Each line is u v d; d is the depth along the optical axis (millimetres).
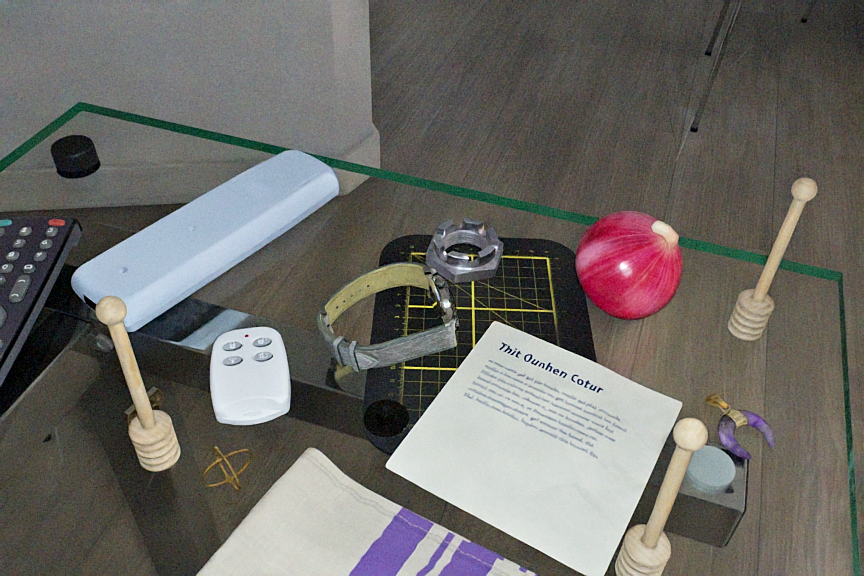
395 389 436
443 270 501
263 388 419
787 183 1894
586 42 2414
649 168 1923
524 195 1826
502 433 416
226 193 529
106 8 1465
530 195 1826
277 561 351
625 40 2432
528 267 515
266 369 428
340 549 358
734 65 2333
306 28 1538
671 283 456
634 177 1893
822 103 2184
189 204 519
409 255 520
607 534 377
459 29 2453
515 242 533
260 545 352
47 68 1529
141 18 1485
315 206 549
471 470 399
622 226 457
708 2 2663
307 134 1699
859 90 2245
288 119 1669
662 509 323
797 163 1959
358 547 359
